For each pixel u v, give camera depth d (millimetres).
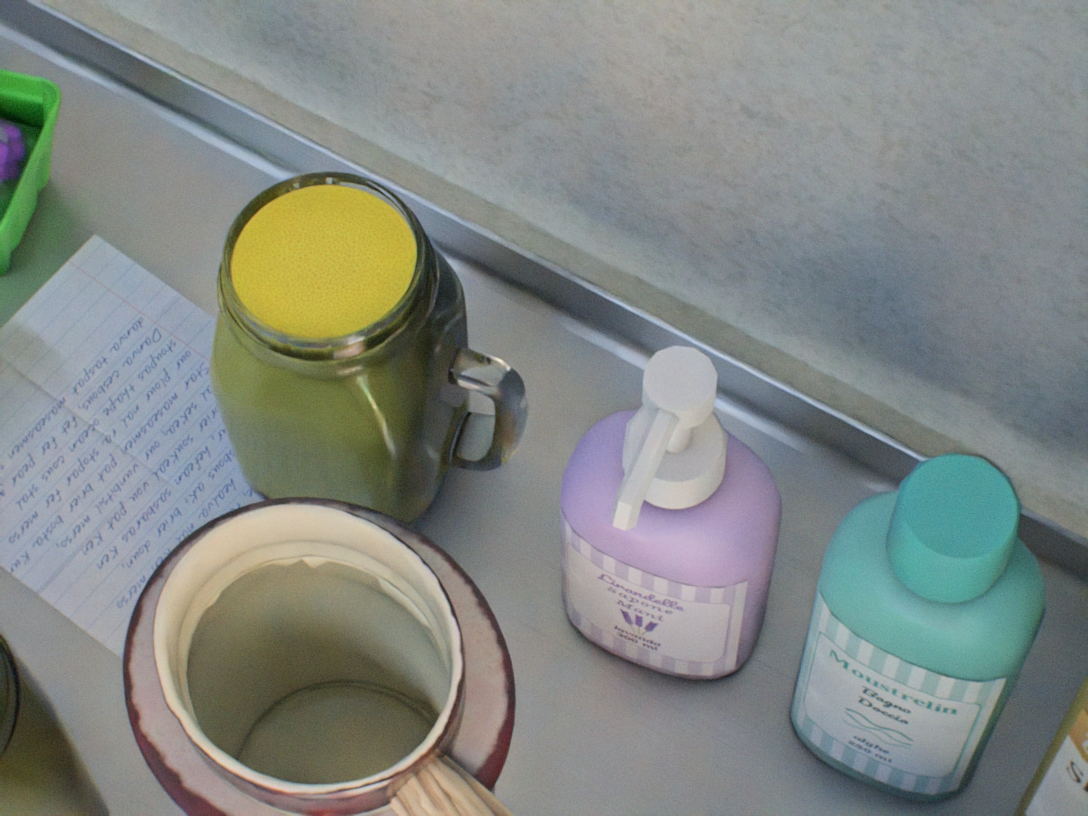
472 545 850
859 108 749
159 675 665
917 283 814
